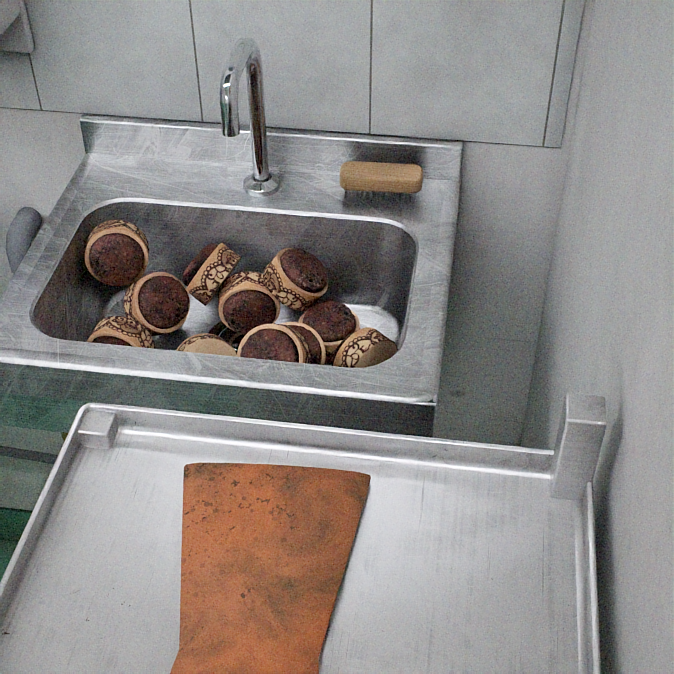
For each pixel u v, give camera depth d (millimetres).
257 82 1124
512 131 1188
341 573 636
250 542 646
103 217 1212
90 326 1214
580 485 675
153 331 1186
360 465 710
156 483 699
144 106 1238
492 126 1188
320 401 983
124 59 1200
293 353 1035
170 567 650
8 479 1783
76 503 687
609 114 862
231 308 1176
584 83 1093
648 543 538
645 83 690
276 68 1179
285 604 613
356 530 669
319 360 1087
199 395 1002
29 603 631
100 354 1016
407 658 602
